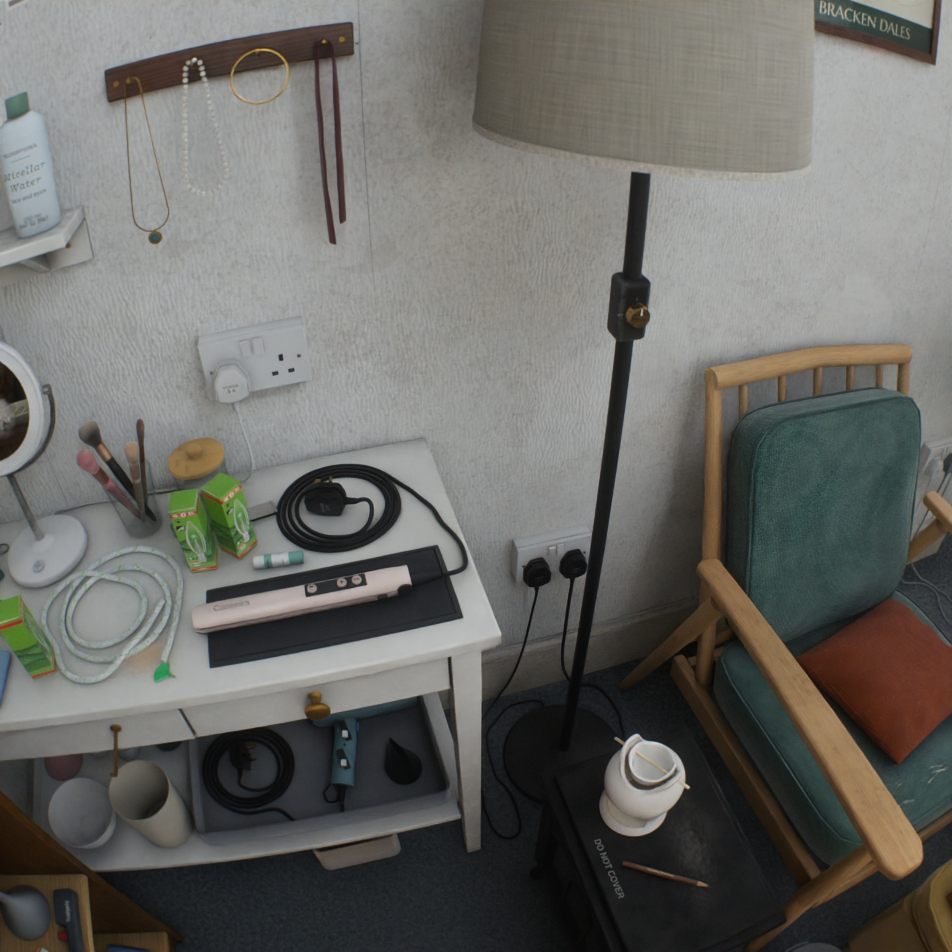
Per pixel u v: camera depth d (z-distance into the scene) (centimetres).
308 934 116.6
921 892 83.3
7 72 56.9
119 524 95.2
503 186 89.1
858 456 116.7
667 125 51.6
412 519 96.7
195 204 77.9
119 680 75.0
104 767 119.8
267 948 113.2
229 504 85.3
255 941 114.1
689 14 45.5
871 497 121.3
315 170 80.4
